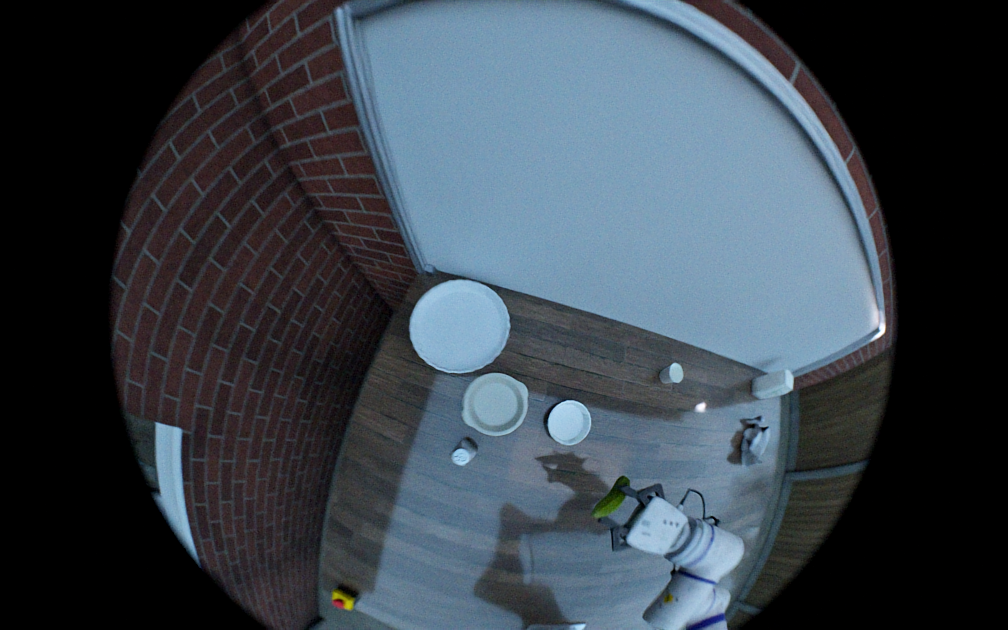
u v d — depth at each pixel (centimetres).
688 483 46.1
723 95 10.4
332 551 31.5
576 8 8.6
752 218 22.6
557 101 22.1
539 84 20.3
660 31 7.5
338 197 57.4
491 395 57.6
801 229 15.9
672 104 16.0
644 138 22.4
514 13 10.9
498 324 65.9
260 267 48.3
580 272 54.6
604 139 25.1
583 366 62.5
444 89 22.9
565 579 34.5
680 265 40.4
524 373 61.0
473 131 29.4
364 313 120.1
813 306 24.1
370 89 21.6
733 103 10.3
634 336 67.3
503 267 62.3
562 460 51.4
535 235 48.1
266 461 51.5
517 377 60.5
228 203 28.2
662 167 25.0
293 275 64.6
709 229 29.8
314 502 79.5
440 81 21.6
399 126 29.7
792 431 105.2
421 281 71.3
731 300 41.3
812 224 13.1
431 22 12.2
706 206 26.5
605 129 23.6
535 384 59.9
